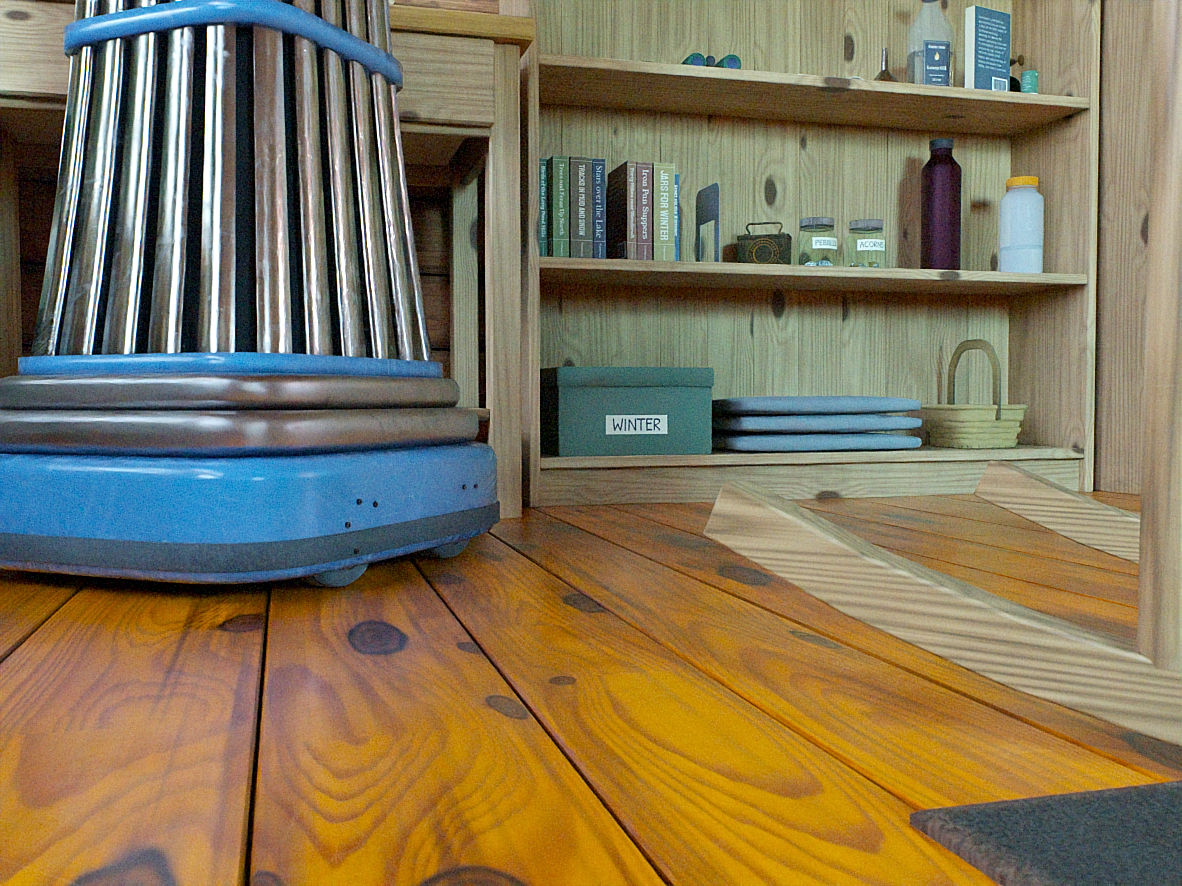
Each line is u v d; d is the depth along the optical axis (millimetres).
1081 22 2285
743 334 2353
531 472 1977
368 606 1038
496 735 638
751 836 489
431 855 470
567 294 2248
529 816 513
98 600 1073
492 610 1017
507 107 1770
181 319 1111
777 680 761
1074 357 2318
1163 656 550
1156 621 553
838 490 2162
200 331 1096
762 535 695
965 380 2501
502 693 729
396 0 2181
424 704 703
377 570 1258
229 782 560
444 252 2223
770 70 2347
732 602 1054
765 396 2258
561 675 776
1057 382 2370
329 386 1135
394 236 1310
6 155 1944
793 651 848
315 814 517
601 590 1122
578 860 464
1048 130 2387
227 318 1096
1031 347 2451
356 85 1255
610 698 716
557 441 2023
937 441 2370
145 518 1032
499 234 1774
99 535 1055
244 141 1143
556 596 1088
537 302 1969
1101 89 2288
